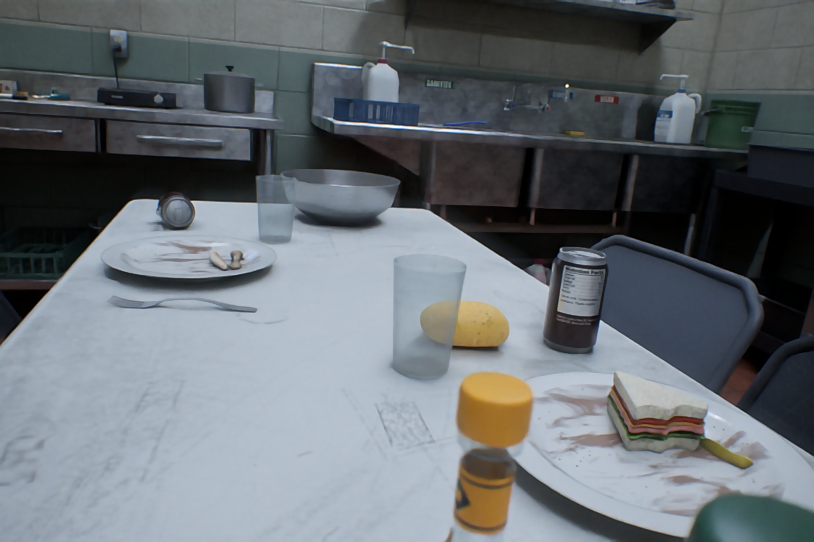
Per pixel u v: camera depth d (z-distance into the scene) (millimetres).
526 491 480
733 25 3415
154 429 522
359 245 1225
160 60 2843
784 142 3094
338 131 2406
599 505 435
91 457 477
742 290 1046
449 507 453
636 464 521
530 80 3322
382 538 416
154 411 551
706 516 130
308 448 513
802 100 2998
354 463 498
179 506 430
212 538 403
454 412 594
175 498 438
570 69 3363
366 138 2586
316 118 2867
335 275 1009
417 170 2680
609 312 1287
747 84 3319
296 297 886
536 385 617
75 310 769
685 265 1179
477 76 3242
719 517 129
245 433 528
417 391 630
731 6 3430
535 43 3273
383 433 546
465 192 2663
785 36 3093
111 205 2957
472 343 735
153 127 2320
